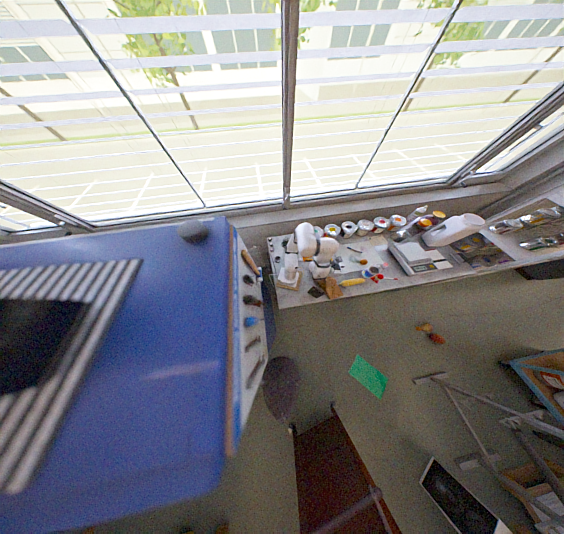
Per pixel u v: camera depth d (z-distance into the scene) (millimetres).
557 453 1038
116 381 209
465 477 991
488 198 1295
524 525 891
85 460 170
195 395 199
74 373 211
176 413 189
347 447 814
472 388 1235
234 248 394
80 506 155
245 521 920
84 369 214
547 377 1084
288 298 822
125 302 272
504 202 1327
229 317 285
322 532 489
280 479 1004
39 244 356
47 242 359
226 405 217
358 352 1393
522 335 1439
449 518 819
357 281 824
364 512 559
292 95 551
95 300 271
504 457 1034
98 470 165
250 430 1133
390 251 982
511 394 1210
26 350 168
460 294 1675
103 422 186
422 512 923
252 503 955
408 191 1211
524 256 804
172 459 169
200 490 159
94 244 352
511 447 1057
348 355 1382
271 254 991
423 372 1301
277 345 1440
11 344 160
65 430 183
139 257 328
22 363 164
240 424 231
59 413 189
